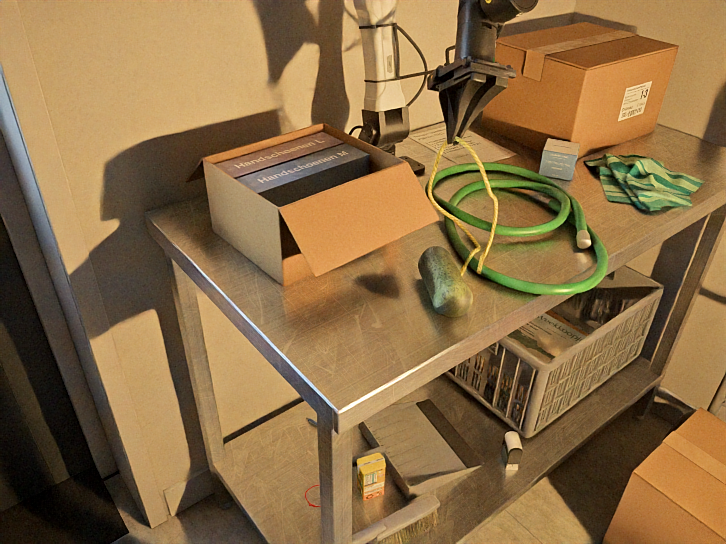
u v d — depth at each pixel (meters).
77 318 1.150
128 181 1.064
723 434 1.400
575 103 1.234
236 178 0.942
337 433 0.741
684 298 1.571
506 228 1.026
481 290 0.920
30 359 1.387
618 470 1.689
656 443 1.769
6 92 0.881
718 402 1.433
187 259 0.980
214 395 1.335
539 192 1.190
